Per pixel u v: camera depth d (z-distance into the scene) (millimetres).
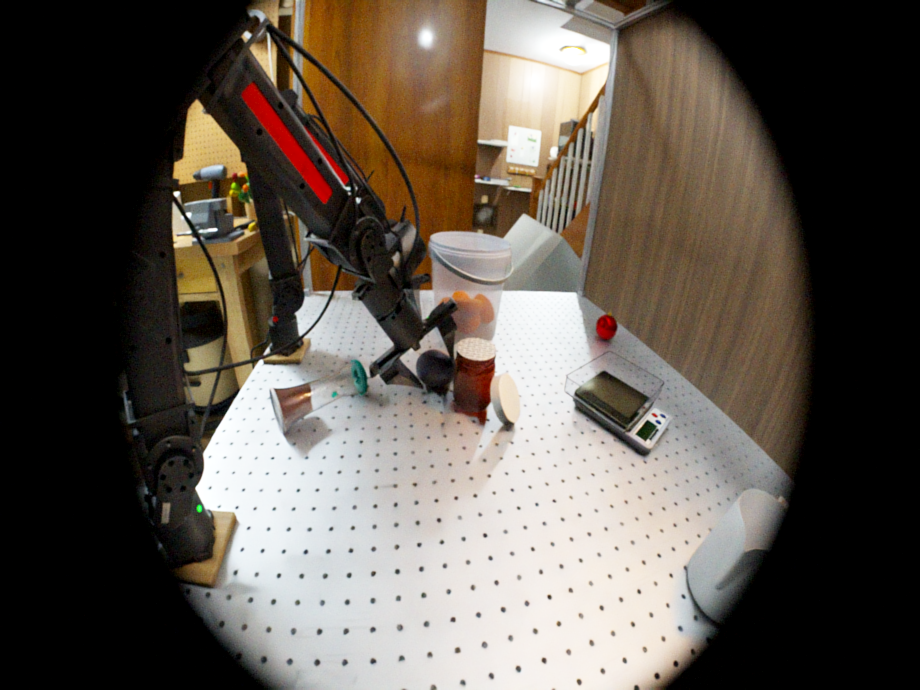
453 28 1180
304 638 218
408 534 323
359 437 439
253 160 246
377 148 1300
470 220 1557
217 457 364
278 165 243
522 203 4100
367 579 275
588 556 310
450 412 505
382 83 1198
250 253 1094
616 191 873
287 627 222
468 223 1560
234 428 415
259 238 1061
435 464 412
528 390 574
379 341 684
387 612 252
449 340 483
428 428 469
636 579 284
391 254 404
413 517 342
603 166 922
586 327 847
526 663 222
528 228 2457
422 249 445
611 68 801
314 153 270
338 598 255
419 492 372
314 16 999
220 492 322
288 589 251
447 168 1425
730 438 476
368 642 227
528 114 3658
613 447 458
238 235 938
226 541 269
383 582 275
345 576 274
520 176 3954
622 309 877
